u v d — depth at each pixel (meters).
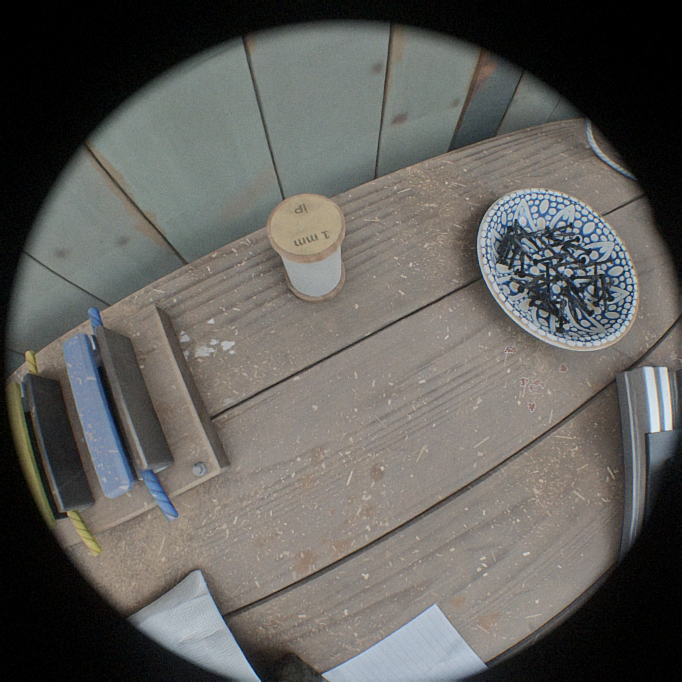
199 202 0.308
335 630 0.240
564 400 0.288
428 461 0.275
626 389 0.276
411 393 0.290
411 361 0.298
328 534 0.260
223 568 0.252
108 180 0.230
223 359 0.298
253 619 0.241
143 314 0.277
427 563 0.254
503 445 0.278
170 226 0.315
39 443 0.207
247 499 0.267
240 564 0.253
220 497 0.267
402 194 0.346
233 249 0.328
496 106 0.373
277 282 0.318
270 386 0.297
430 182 0.351
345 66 0.243
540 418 0.284
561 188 0.353
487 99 0.354
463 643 0.234
